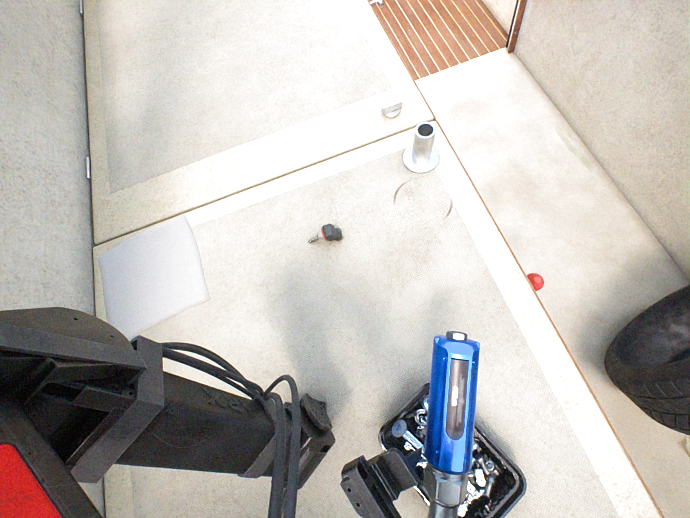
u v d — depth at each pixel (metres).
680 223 1.190
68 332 0.173
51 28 0.726
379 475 0.228
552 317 1.258
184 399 0.227
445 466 0.259
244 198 0.601
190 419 0.222
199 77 0.724
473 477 0.413
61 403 0.162
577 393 0.429
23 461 0.117
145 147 0.676
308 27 0.730
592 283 1.280
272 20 0.754
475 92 1.657
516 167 1.488
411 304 0.496
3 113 0.530
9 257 0.458
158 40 0.786
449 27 1.827
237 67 0.718
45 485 0.114
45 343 0.148
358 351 0.484
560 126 1.527
